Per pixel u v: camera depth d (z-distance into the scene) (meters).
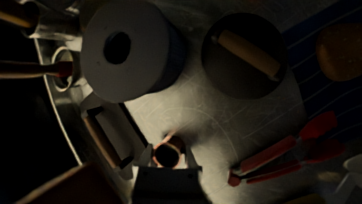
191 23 0.274
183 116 0.301
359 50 0.186
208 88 0.283
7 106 0.226
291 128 0.257
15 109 0.234
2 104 0.222
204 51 0.264
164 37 0.192
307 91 0.240
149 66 0.202
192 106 0.294
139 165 0.212
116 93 0.218
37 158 0.235
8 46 0.266
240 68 0.254
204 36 0.272
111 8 0.204
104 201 0.106
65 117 0.327
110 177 0.365
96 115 0.336
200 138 0.299
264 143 0.272
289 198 0.271
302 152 0.255
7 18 0.210
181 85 0.294
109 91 0.221
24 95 0.258
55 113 0.311
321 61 0.218
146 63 0.202
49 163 0.253
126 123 0.319
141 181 0.185
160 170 0.207
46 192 0.077
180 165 0.316
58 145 0.297
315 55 0.227
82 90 0.351
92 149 0.361
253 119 0.272
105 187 0.114
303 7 0.219
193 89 0.290
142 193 0.166
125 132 0.323
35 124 0.260
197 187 0.184
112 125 0.329
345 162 0.233
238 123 0.279
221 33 0.211
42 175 0.229
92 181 0.108
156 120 0.314
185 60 0.284
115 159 0.288
